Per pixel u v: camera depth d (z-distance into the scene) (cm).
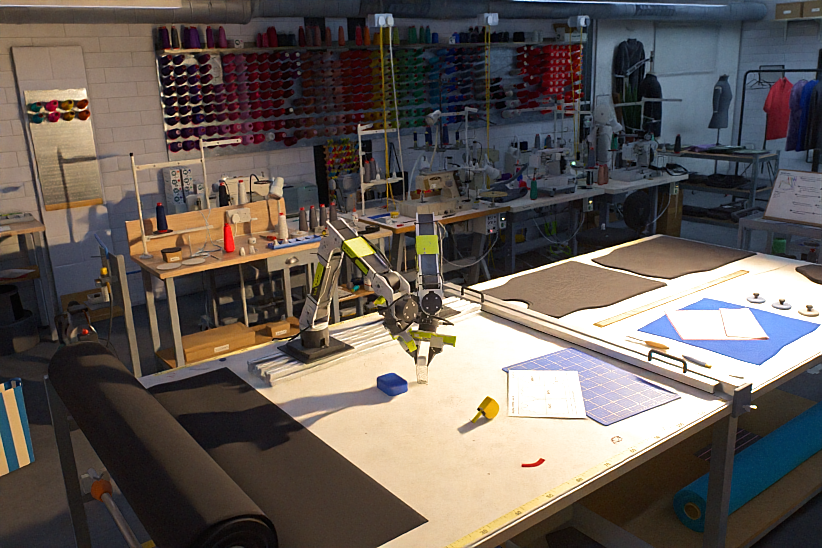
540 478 166.8
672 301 282.1
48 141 513.5
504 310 269.0
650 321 261.9
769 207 447.2
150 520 131.6
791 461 268.9
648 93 773.3
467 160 553.8
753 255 339.8
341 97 637.3
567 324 250.9
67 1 436.9
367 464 175.3
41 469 345.0
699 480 250.5
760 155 639.6
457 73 729.9
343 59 642.8
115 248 563.3
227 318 494.3
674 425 188.2
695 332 249.5
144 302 585.8
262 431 193.0
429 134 593.8
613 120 619.9
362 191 515.0
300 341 238.7
